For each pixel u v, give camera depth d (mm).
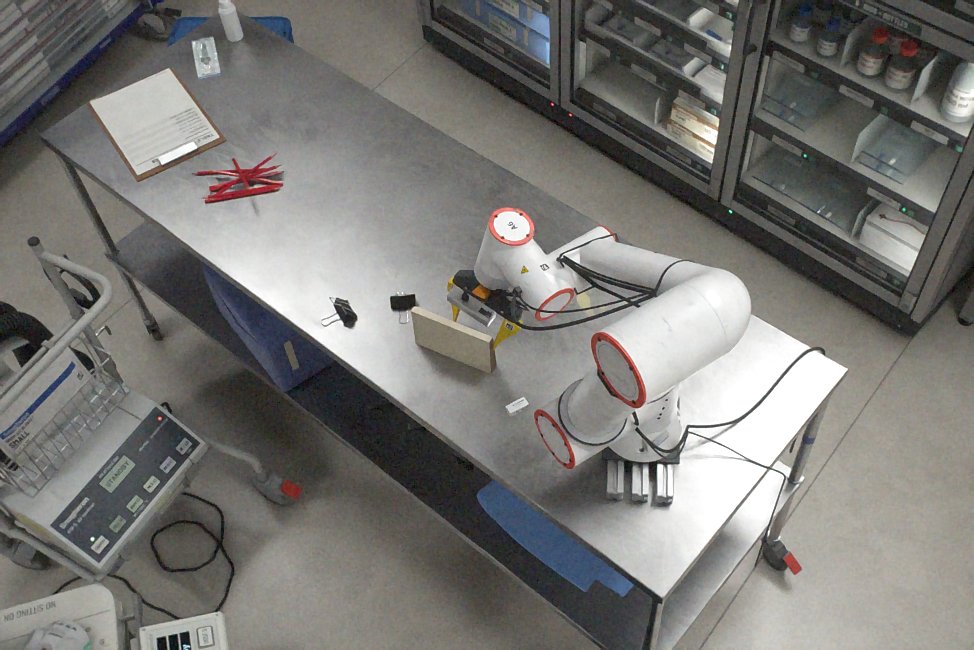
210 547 2973
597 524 1996
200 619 2036
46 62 3804
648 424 1946
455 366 2216
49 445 2596
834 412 3087
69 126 2694
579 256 1847
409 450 2616
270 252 2422
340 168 2557
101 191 3768
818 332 3245
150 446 2714
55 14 3771
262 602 2873
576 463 1862
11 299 3518
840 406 3097
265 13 4261
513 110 3868
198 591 2903
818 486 2960
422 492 2550
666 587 1920
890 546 2851
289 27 3710
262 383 3269
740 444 2072
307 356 2678
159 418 2738
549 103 3723
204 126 2659
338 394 2721
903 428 3045
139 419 2720
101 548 2606
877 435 3037
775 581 2816
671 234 3497
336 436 2665
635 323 1463
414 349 2246
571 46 3435
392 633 2801
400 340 2262
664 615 2345
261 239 2446
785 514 2632
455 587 2860
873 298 3175
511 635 2778
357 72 4035
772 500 2482
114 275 3548
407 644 2782
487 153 3756
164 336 3394
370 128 2626
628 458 2025
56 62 3847
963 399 3086
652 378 1443
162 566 2943
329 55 4099
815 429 2311
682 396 2141
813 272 3290
